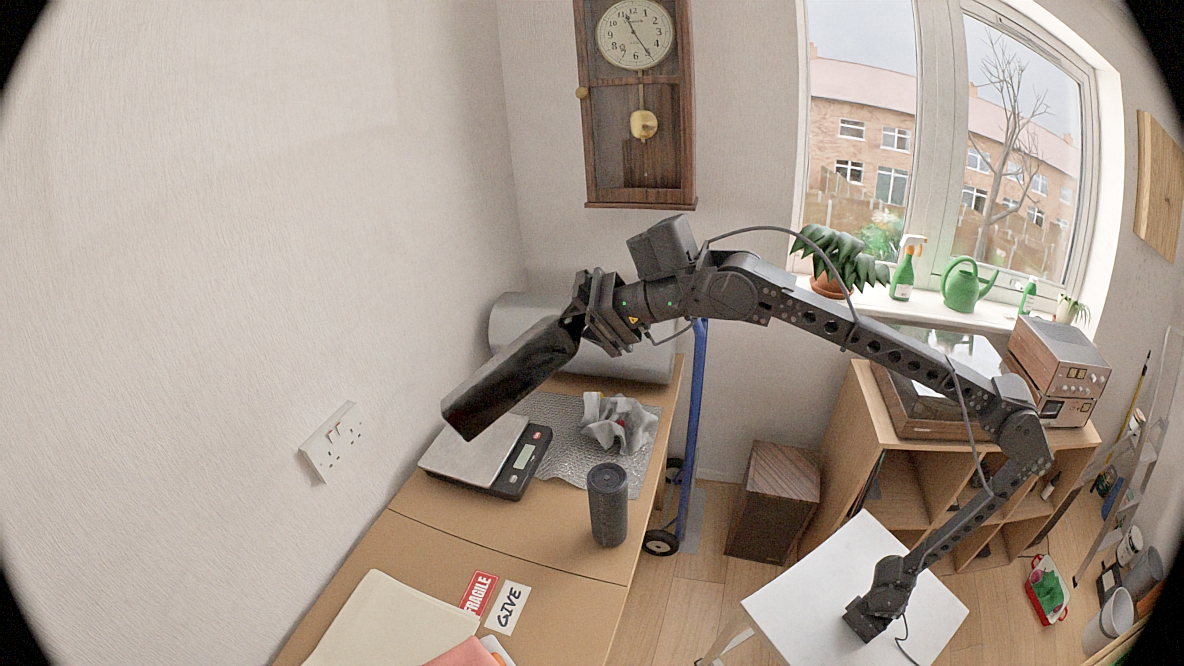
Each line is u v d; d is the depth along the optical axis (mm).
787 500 1077
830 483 1112
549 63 1026
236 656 356
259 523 491
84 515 160
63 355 168
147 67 206
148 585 240
